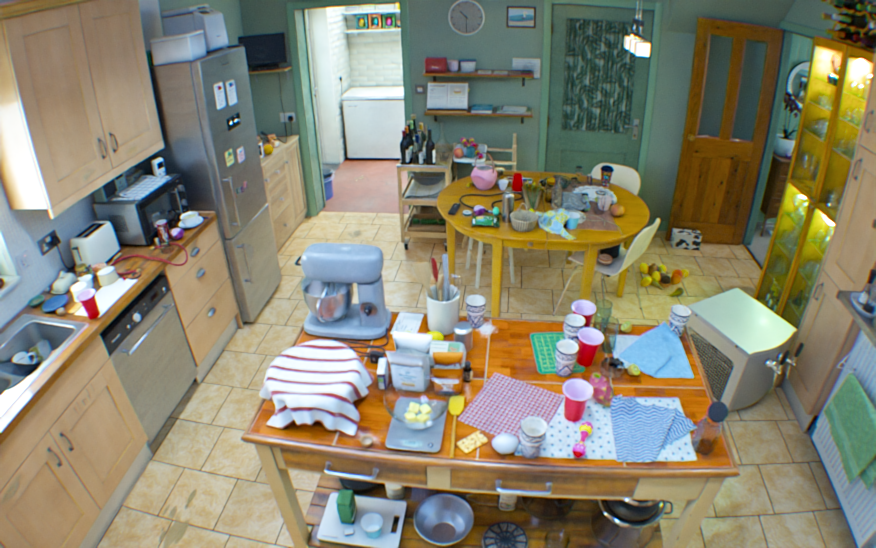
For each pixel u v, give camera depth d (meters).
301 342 2.044
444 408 1.699
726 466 1.427
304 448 1.591
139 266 2.595
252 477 2.521
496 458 1.533
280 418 1.613
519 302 3.832
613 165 4.066
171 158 3.039
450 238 3.781
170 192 2.940
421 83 4.420
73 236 2.517
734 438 2.594
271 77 4.557
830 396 2.382
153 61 2.740
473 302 2.109
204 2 3.683
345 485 2.257
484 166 3.779
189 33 2.664
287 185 4.637
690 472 1.430
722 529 2.121
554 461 1.510
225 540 2.189
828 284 2.382
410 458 1.547
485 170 3.808
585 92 4.246
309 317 2.130
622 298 3.828
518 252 4.473
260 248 3.703
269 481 1.767
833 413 2.027
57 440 1.863
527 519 2.079
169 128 2.935
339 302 2.002
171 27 2.932
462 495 2.173
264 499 2.405
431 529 2.049
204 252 3.076
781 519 2.106
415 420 1.622
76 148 2.234
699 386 1.741
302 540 1.963
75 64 2.133
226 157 3.130
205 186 3.109
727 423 2.696
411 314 2.190
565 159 4.595
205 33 2.938
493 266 3.318
